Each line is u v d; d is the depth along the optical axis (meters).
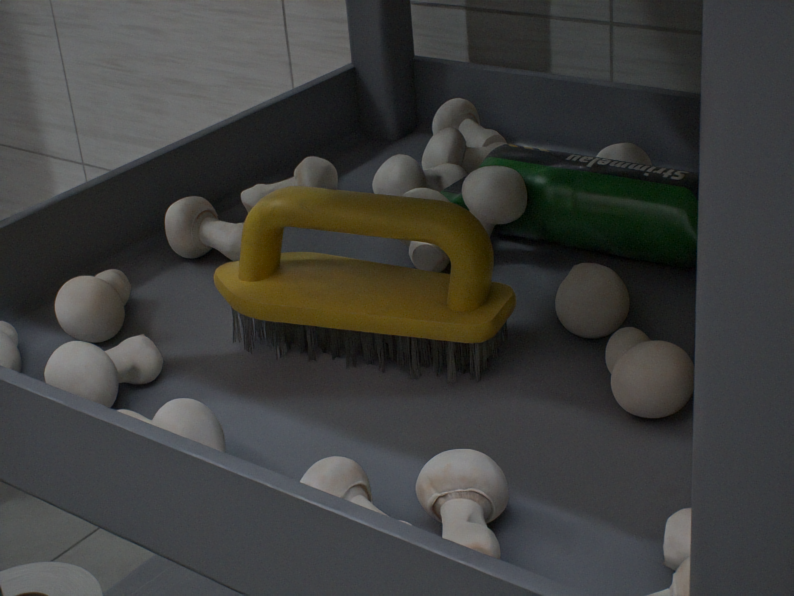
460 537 0.486
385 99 0.931
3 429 0.581
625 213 0.708
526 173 0.742
